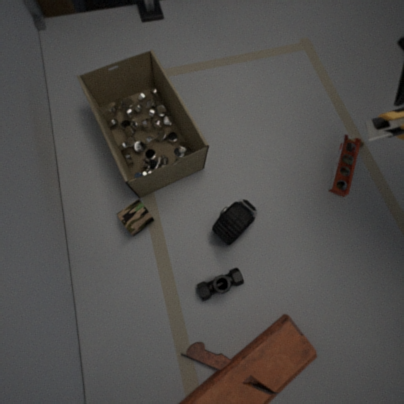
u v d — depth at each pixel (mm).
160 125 545
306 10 697
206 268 478
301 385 424
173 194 521
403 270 488
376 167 555
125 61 511
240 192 527
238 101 598
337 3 708
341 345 444
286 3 703
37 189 429
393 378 432
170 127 568
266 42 658
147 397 412
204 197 521
